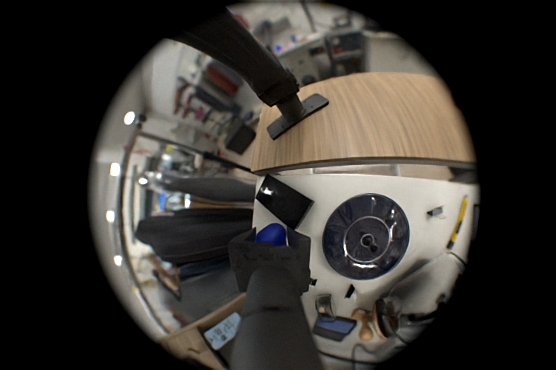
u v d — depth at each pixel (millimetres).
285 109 187
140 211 1786
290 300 51
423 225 81
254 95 1450
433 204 71
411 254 85
